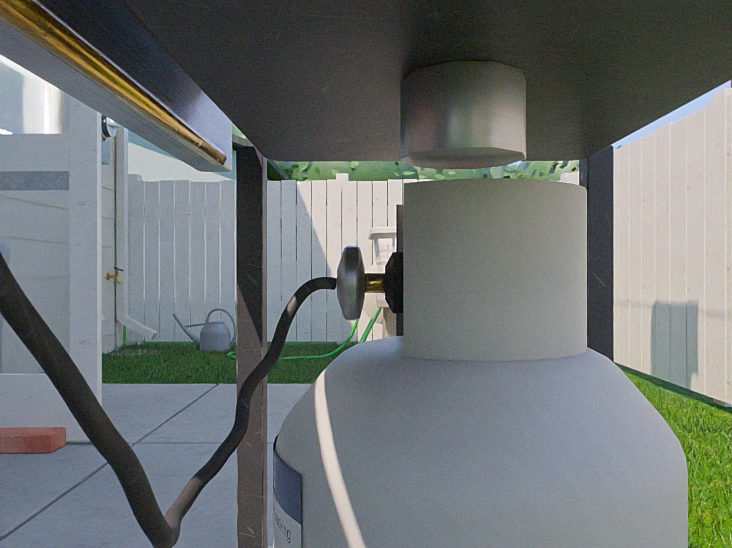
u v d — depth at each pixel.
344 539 0.376
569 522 0.345
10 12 0.247
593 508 0.351
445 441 0.367
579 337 0.443
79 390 0.227
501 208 0.409
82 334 1.955
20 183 1.958
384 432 0.383
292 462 0.421
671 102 0.447
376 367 0.426
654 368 2.998
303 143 0.586
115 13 0.394
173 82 0.508
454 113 0.359
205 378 3.102
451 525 0.346
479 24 0.306
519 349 0.411
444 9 0.289
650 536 0.368
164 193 4.572
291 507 0.416
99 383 1.965
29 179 1.957
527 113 0.477
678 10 0.290
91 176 1.953
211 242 4.571
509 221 0.410
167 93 0.493
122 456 0.240
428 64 0.365
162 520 0.265
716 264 2.456
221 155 0.576
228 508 1.427
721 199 2.420
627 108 0.463
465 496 0.348
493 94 0.358
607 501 0.354
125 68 0.409
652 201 3.018
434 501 0.351
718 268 2.441
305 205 4.568
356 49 0.341
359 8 0.288
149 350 4.253
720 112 2.426
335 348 4.288
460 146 0.359
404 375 0.408
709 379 2.508
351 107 0.459
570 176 4.272
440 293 0.416
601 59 0.357
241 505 0.693
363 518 0.367
